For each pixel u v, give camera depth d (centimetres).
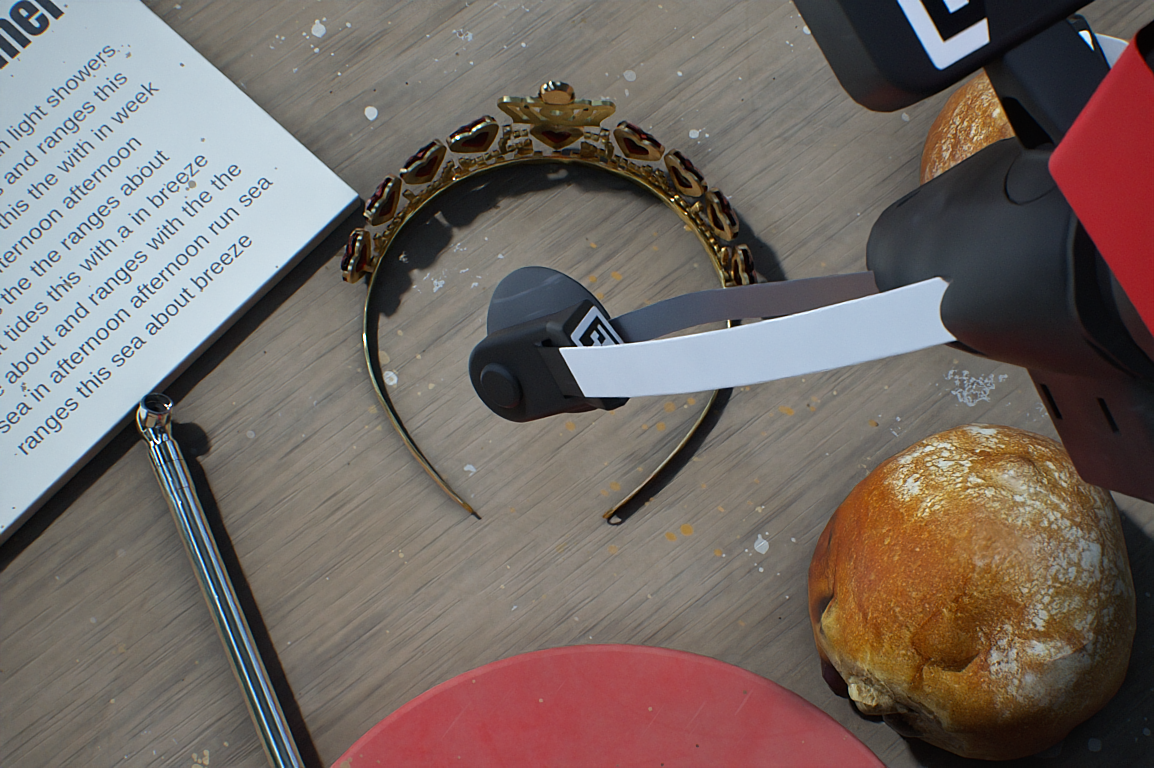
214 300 84.0
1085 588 76.6
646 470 83.4
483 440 83.5
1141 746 80.8
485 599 81.8
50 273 84.2
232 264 84.5
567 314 61.4
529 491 83.0
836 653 78.4
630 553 82.4
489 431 83.6
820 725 71.8
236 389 83.9
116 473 82.8
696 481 83.3
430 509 82.7
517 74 87.9
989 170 50.6
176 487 81.4
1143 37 41.6
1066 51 47.7
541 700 71.7
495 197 86.4
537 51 88.3
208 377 84.0
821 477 83.4
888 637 76.9
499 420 83.8
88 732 80.0
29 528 82.1
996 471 77.6
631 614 81.8
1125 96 41.4
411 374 84.2
